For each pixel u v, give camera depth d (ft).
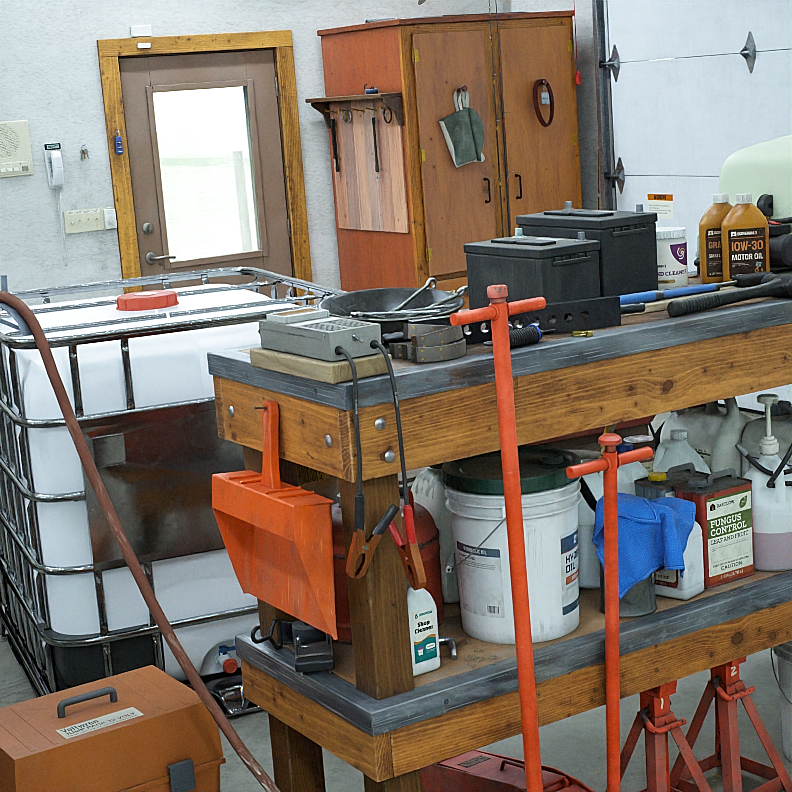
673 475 12.412
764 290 11.645
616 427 19.772
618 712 11.055
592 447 19.780
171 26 26.932
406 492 9.821
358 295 11.751
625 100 27.641
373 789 10.496
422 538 11.323
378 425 9.795
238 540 11.188
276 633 11.394
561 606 11.099
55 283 26.402
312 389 9.988
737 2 24.984
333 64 28.184
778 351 11.625
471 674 10.566
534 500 10.829
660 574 11.787
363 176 27.862
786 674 12.986
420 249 26.937
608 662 10.961
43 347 10.708
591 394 10.712
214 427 14.423
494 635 11.104
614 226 11.720
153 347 14.333
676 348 11.077
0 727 11.594
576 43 28.831
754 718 12.532
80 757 11.257
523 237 12.165
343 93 28.056
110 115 26.478
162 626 10.757
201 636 14.814
